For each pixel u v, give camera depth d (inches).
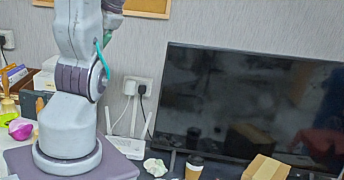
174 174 45.89
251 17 42.38
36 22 49.45
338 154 42.33
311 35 41.88
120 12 24.62
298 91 39.31
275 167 40.50
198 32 44.85
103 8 23.69
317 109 39.91
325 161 43.26
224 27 43.76
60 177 18.98
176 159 49.58
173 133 46.32
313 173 44.61
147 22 45.71
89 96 19.00
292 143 42.99
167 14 44.00
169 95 43.41
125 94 52.38
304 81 38.54
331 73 37.40
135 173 20.27
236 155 45.85
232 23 43.27
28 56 52.79
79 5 15.80
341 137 41.06
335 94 38.51
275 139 43.24
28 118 41.29
